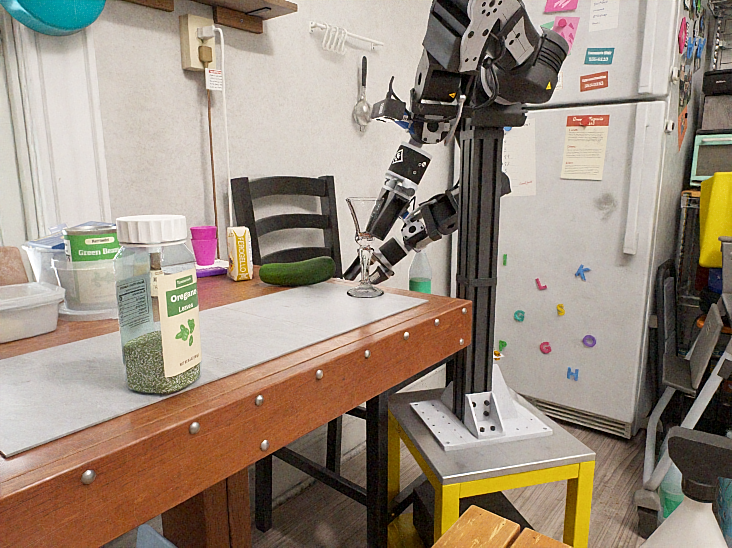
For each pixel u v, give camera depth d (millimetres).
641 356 1861
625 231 1747
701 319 1796
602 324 1885
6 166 1019
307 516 1561
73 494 385
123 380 532
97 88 1067
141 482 427
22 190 1037
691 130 2126
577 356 1959
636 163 1693
